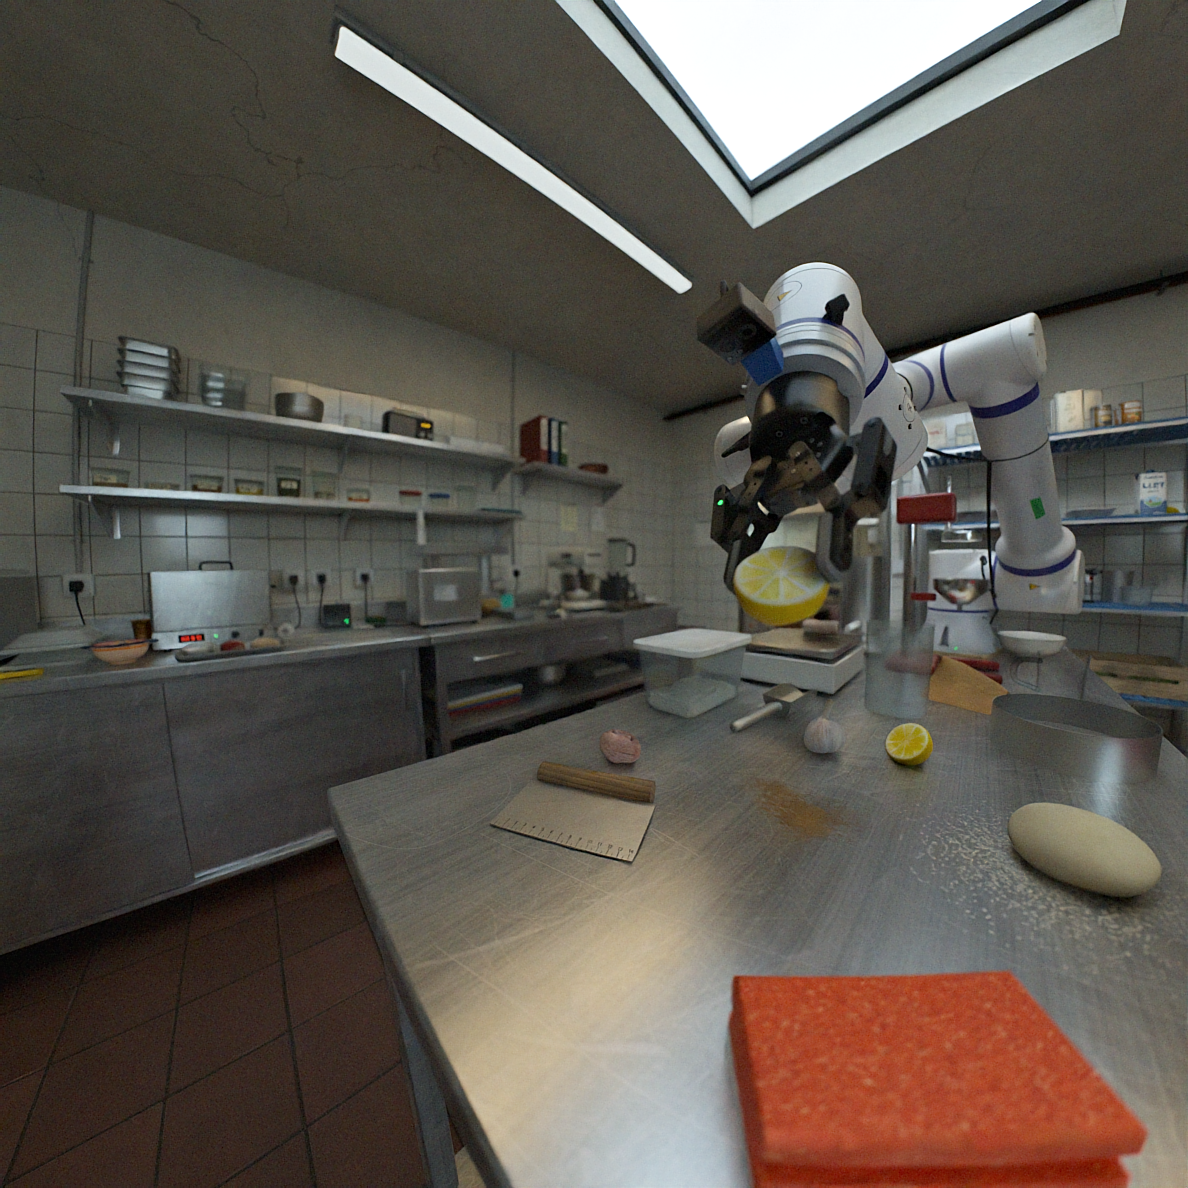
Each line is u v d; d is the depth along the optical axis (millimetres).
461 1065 169
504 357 2456
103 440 1185
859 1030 148
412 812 393
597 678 2469
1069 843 252
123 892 910
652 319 2173
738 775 471
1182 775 369
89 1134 545
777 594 227
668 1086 162
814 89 1083
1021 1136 105
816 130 1219
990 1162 105
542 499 2718
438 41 827
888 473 223
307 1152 587
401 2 738
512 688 2047
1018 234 1364
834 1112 120
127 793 931
